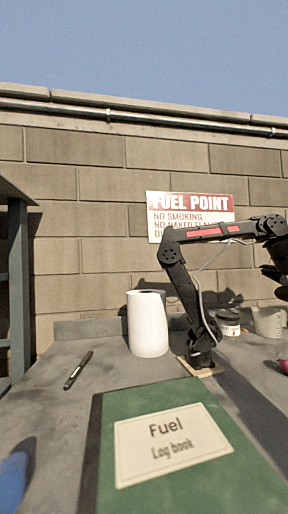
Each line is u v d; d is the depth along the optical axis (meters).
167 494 0.160
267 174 0.780
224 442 0.205
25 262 0.533
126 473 0.177
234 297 0.727
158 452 0.196
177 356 0.430
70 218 0.639
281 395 0.292
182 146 0.722
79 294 0.630
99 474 0.177
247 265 0.744
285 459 0.196
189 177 0.721
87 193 0.651
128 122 0.690
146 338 0.430
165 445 0.204
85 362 0.399
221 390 0.308
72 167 0.648
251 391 0.304
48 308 0.611
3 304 0.591
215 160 0.742
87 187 0.652
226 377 0.344
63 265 0.625
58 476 0.186
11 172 0.614
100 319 0.567
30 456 0.207
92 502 0.156
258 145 0.780
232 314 0.524
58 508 0.161
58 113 0.649
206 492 0.160
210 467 0.180
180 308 0.686
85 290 0.634
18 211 0.518
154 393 0.289
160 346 0.438
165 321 0.461
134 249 0.670
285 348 0.455
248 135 0.774
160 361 0.410
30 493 0.173
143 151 0.694
